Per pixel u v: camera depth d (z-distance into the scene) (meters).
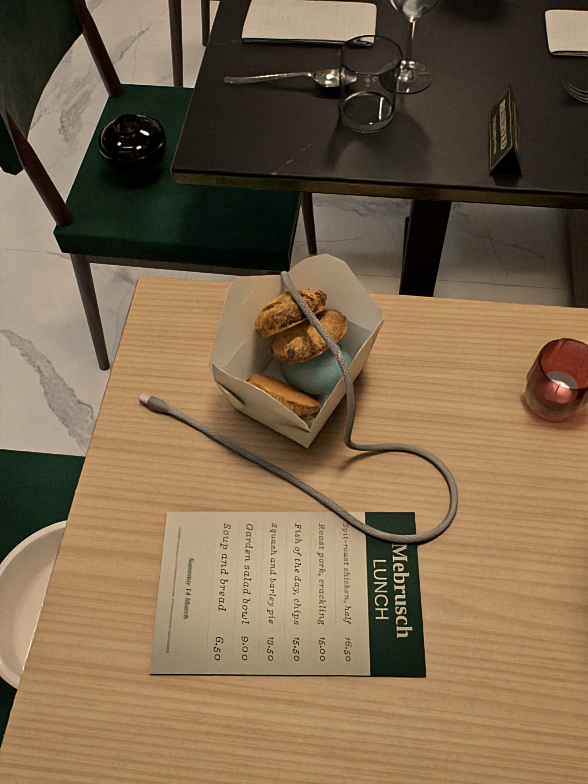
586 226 1.611
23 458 1.065
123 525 0.713
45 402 1.666
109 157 1.270
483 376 0.787
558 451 0.739
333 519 0.707
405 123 0.997
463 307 0.835
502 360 0.797
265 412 0.720
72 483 1.042
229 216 1.297
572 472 0.727
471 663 0.638
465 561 0.685
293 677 0.637
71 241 1.301
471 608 0.662
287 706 0.625
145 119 1.293
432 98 1.021
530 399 0.771
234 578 0.680
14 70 1.164
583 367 0.789
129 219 1.301
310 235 1.769
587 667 0.634
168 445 0.757
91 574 0.689
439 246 1.446
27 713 0.629
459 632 0.652
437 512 0.710
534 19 1.107
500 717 0.616
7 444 1.614
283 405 0.648
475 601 0.666
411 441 0.750
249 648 0.648
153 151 1.278
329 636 0.651
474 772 0.595
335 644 0.647
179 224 1.291
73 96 2.217
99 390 1.678
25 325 1.780
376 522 0.704
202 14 2.225
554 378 0.771
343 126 0.998
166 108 1.452
